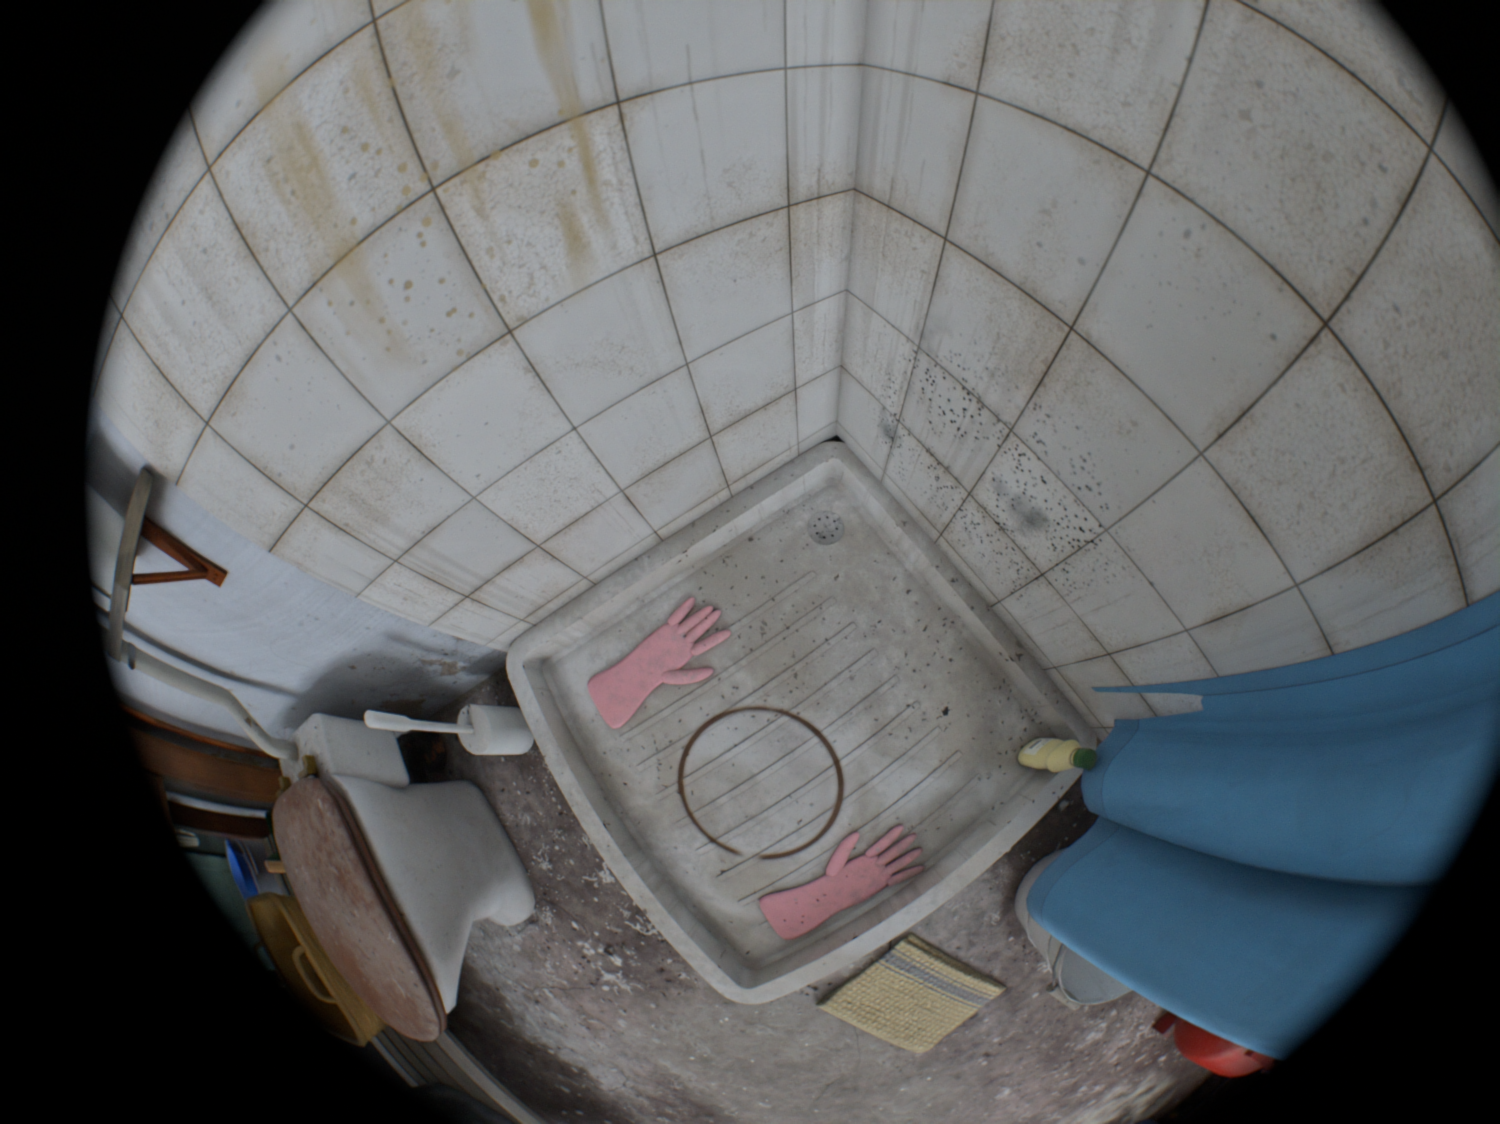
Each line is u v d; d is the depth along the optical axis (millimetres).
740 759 607
